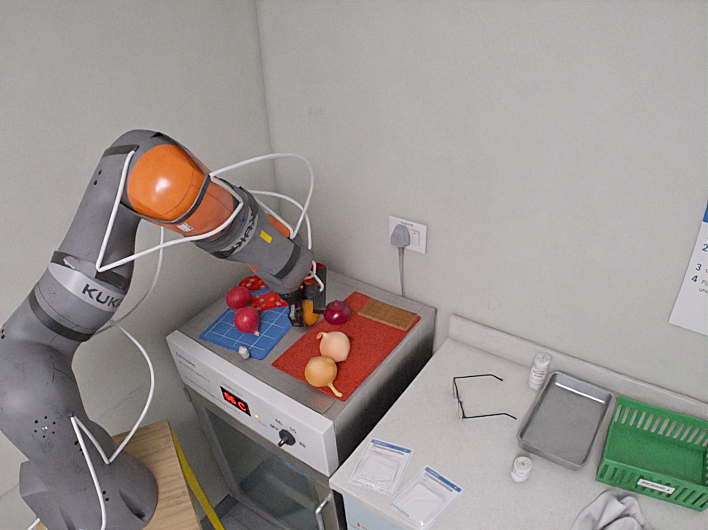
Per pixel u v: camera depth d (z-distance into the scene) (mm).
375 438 1130
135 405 1320
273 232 952
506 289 1249
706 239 857
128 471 834
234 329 1340
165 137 712
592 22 814
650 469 953
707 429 1014
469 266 1286
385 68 1148
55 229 987
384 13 1073
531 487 974
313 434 1055
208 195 707
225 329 1341
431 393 1244
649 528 813
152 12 1019
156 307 1306
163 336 1354
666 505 866
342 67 1218
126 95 1044
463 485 1000
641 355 1083
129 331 1245
